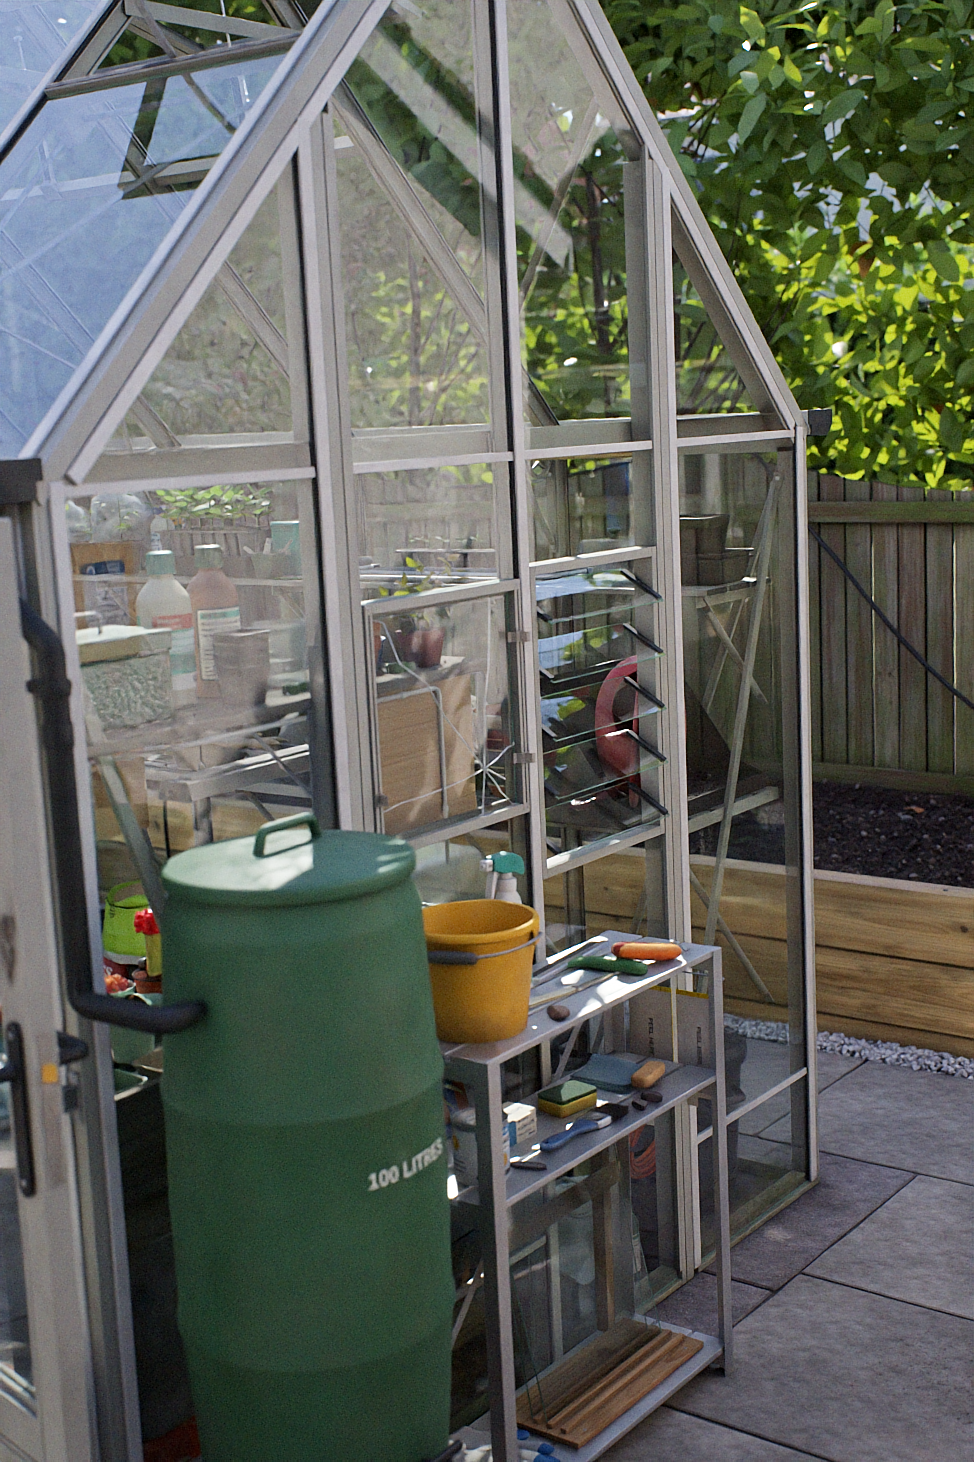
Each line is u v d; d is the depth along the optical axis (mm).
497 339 3303
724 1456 3342
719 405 6454
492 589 3284
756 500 6289
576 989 3255
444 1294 2649
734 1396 3536
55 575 2517
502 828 6319
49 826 2570
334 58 2884
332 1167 2480
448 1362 2690
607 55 3460
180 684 2952
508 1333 3015
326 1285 2503
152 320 2623
